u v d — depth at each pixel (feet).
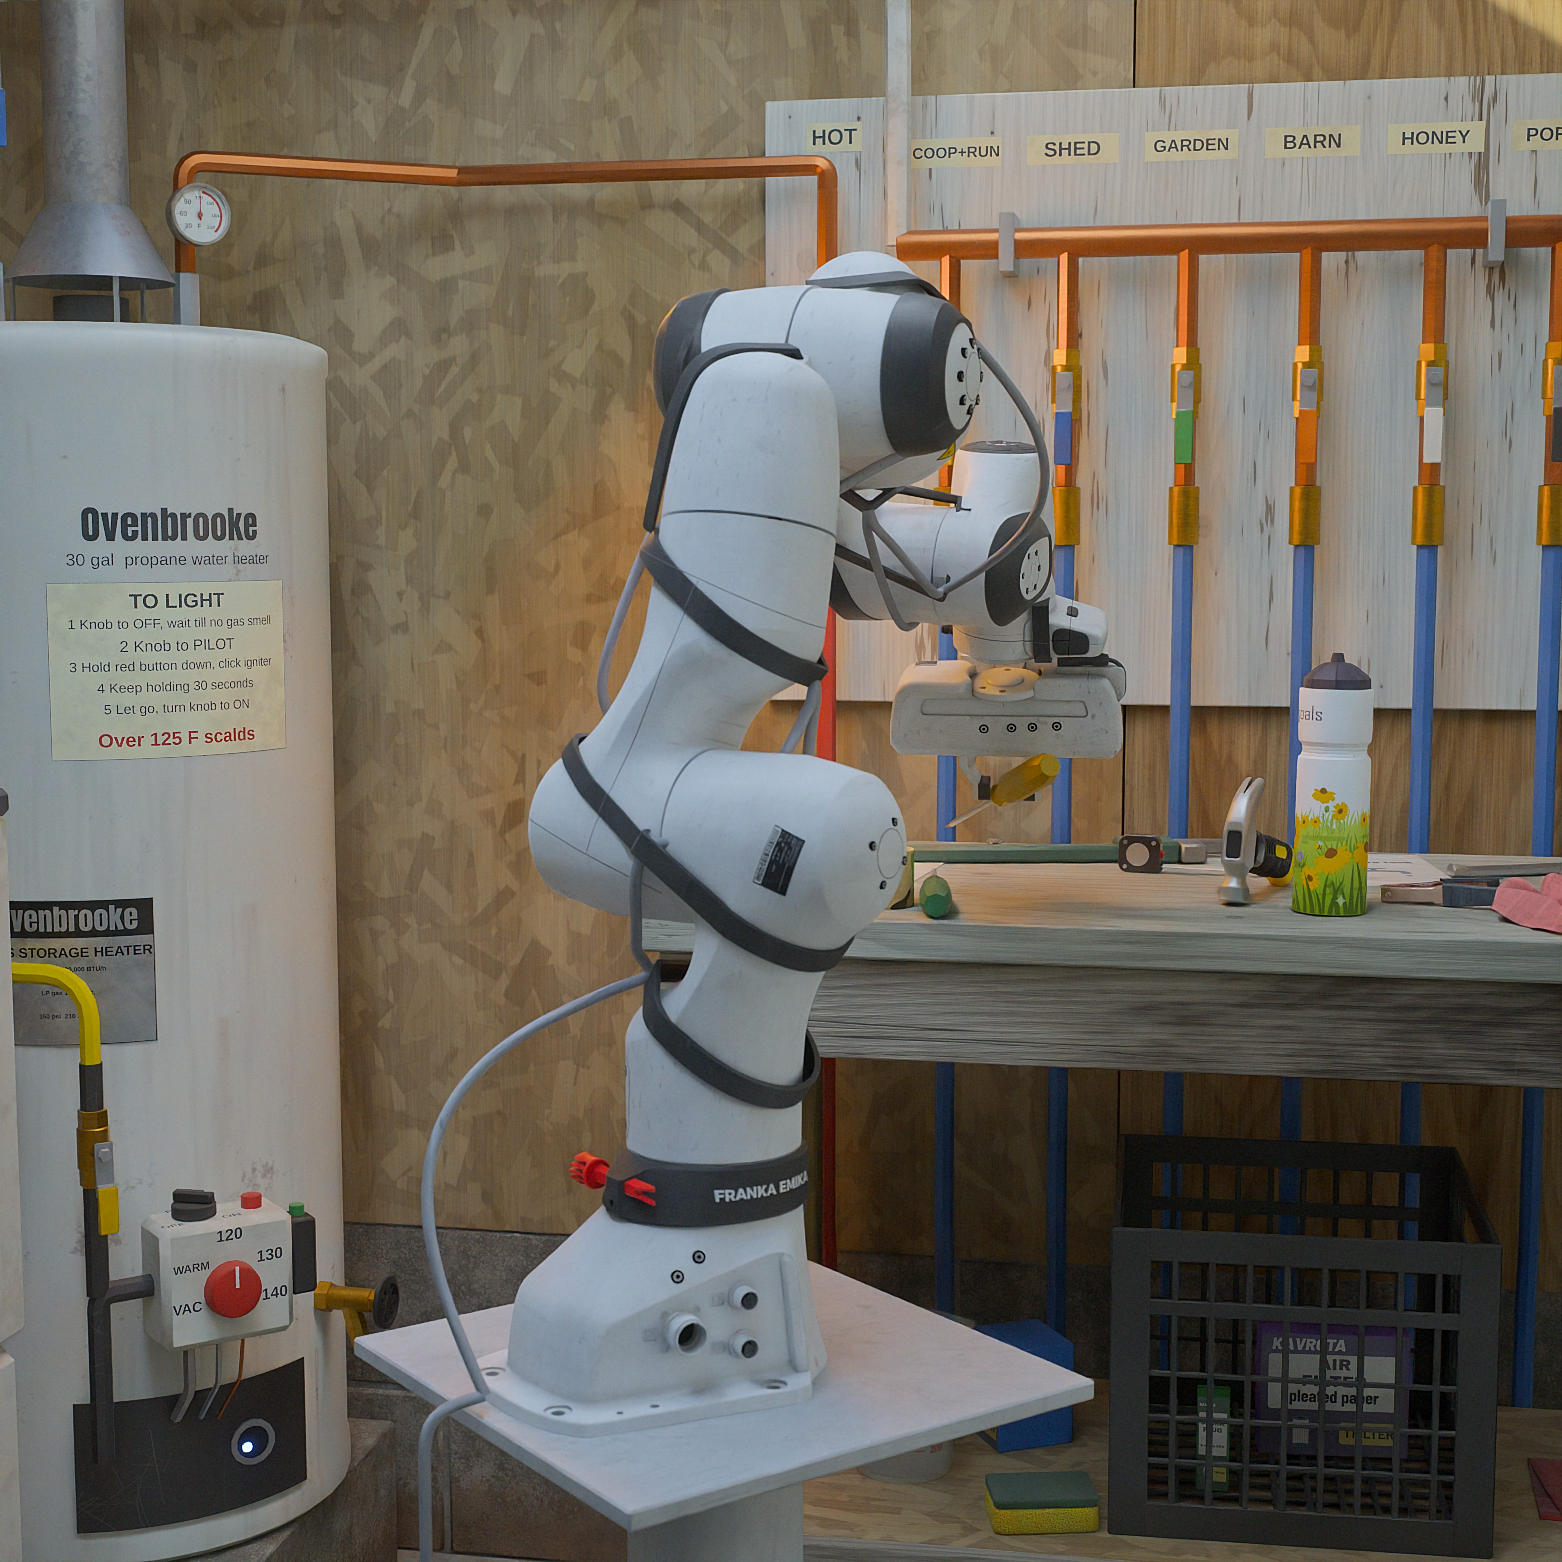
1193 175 8.070
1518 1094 8.248
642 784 4.737
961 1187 8.669
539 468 8.687
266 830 7.677
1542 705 7.873
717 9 8.383
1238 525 8.165
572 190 8.553
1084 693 6.661
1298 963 6.397
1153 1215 8.543
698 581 4.709
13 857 7.351
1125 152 8.105
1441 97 7.890
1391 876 7.297
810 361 4.970
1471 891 6.743
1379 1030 6.413
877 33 8.285
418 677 8.863
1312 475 7.937
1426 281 7.807
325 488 8.027
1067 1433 7.619
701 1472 4.360
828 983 6.696
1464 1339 6.710
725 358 4.831
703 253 8.486
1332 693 6.570
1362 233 7.799
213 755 7.503
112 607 7.298
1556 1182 8.255
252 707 7.592
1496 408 7.961
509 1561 9.154
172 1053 7.513
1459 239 7.749
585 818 4.789
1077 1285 8.630
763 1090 4.701
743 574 4.691
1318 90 7.962
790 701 8.599
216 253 8.839
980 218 8.223
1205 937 6.438
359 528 8.846
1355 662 8.138
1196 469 8.172
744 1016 4.683
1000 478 6.328
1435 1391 6.742
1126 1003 6.538
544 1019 4.800
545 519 8.704
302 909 7.864
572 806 4.819
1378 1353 7.398
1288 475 8.115
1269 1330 7.446
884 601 6.230
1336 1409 7.432
